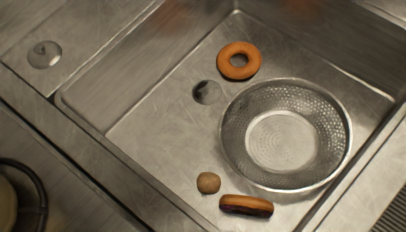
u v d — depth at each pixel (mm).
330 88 899
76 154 646
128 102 897
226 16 1001
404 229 1338
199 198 825
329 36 848
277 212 799
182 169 854
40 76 714
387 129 616
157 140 887
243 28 986
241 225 796
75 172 702
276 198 811
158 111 915
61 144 655
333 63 919
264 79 834
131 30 738
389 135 615
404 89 820
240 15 1003
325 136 836
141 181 617
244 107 863
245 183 829
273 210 739
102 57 721
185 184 840
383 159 596
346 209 572
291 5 848
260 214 735
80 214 691
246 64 915
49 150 724
